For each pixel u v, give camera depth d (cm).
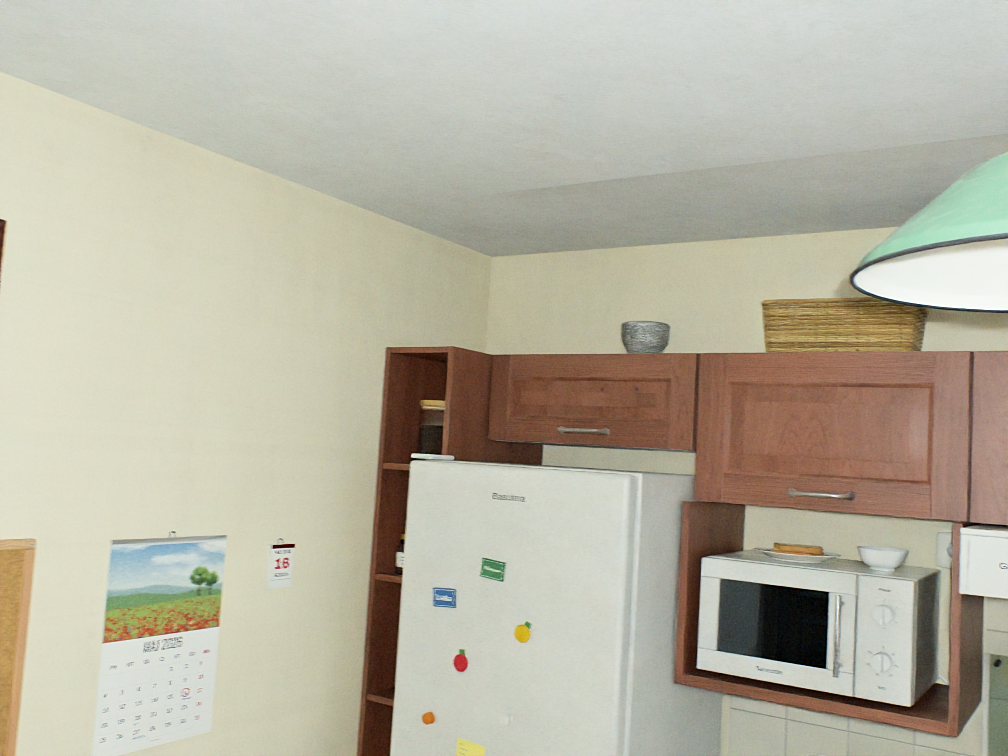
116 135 194.1
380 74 164.5
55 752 183.8
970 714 204.1
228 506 219.2
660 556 216.1
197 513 211.9
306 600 240.4
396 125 189.9
